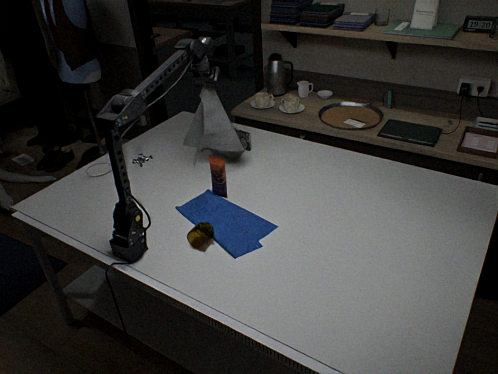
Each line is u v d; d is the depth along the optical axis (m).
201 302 1.372
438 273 1.427
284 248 1.565
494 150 1.965
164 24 8.164
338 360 1.176
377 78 2.468
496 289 2.379
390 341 1.218
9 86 4.122
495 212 1.682
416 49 2.280
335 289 1.390
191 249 1.584
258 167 2.052
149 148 2.267
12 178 3.336
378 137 2.147
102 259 1.566
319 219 1.697
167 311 2.069
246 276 1.457
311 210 1.749
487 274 2.216
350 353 1.192
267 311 1.328
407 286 1.386
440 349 1.189
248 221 1.706
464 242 1.547
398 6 2.219
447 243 1.547
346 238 1.595
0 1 3.138
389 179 1.913
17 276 2.633
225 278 1.453
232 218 1.725
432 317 1.280
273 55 2.547
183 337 1.939
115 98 1.374
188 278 1.461
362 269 1.459
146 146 2.288
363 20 2.173
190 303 1.373
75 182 2.016
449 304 1.318
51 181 3.371
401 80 2.403
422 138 2.074
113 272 1.556
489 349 2.071
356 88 2.563
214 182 1.822
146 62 3.337
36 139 3.895
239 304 1.356
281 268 1.481
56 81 4.066
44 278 2.608
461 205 1.730
